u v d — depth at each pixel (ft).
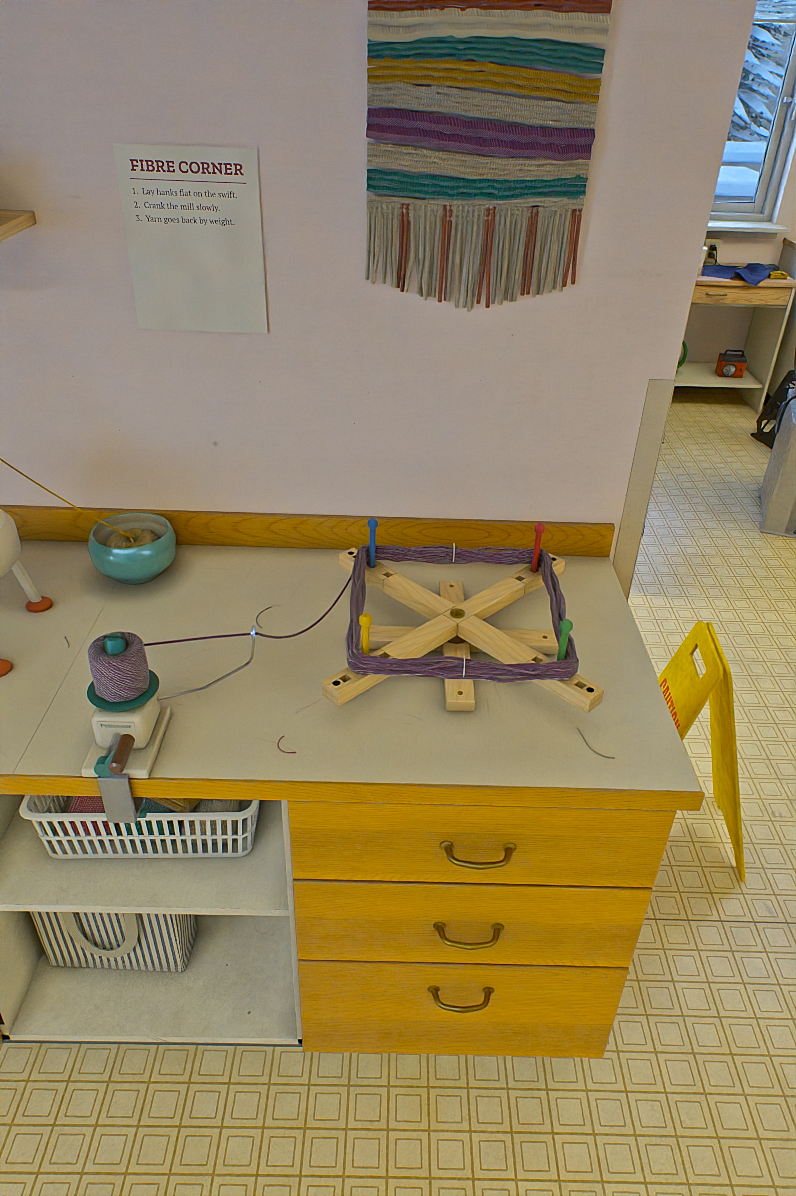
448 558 4.922
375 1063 5.503
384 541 5.429
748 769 7.867
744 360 15.547
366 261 4.485
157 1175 4.937
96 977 5.547
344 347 4.796
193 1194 4.863
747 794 7.602
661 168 4.291
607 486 5.273
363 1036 5.104
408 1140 5.130
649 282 4.596
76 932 5.285
